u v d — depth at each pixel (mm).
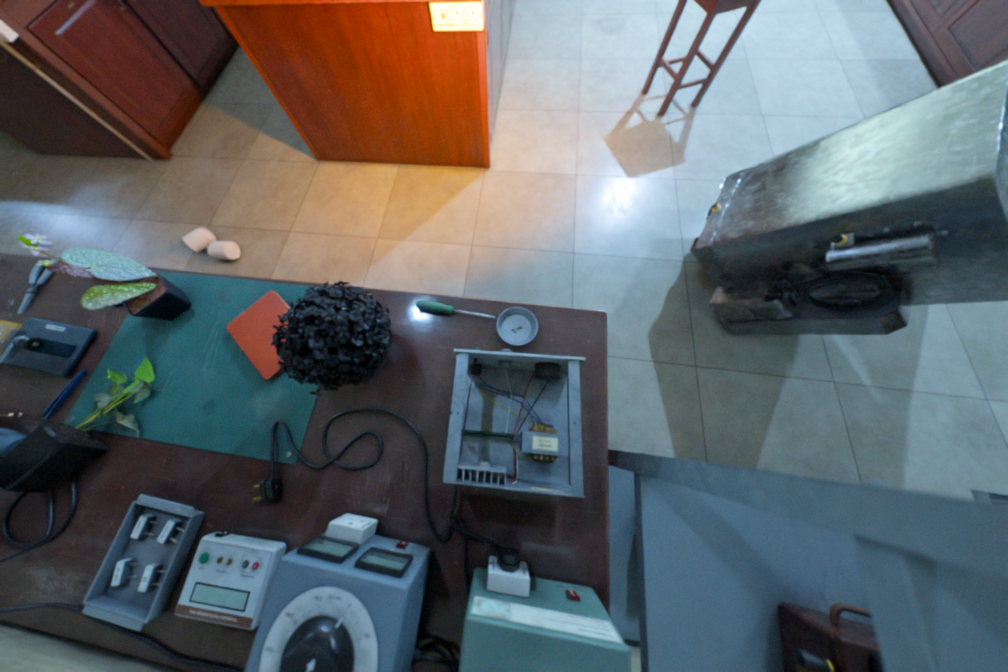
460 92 1589
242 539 546
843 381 1397
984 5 1794
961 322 1452
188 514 565
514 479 551
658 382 1455
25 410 695
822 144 1193
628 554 824
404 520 562
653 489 550
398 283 1756
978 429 1291
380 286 1758
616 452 673
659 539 523
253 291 764
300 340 502
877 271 1007
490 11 1407
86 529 596
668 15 2474
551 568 520
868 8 2323
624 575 809
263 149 2251
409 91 1621
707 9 1589
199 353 713
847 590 482
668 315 1570
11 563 584
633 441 1371
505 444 585
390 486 584
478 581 467
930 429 1304
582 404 612
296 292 754
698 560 509
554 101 2208
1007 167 800
